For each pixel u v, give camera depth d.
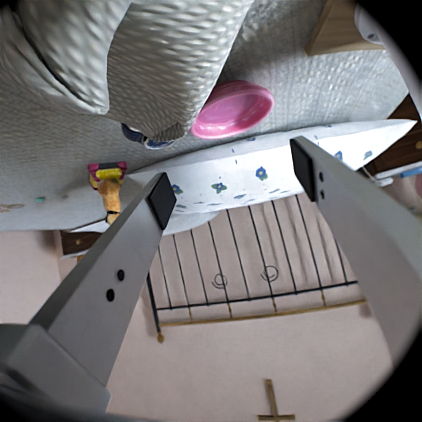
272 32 0.229
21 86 0.096
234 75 0.292
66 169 0.443
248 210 1.513
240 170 0.416
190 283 1.648
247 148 0.415
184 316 1.652
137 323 1.810
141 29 0.108
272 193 0.500
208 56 0.122
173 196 0.141
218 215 1.592
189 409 1.591
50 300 0.059
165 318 1.713
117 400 1.858
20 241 1.933
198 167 0.404
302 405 1.288
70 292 0.060
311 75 0.319
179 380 1.638
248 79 0.305
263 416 1.363
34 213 0.697
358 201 0.054
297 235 1.385
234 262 1.531
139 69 0.138
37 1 0.068
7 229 0.806
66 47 0.088
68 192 0.603
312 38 0.224
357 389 1.164
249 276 1.487
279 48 0.255
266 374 1.398
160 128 0.211
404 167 0.869
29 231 2.036
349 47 0.234
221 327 1.540
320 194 0.085
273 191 0.482
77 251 1.604
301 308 1.348
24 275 1.883
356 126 0.418
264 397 1.389
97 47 0.096
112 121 0.333
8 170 0.382
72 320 0.056
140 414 1.758
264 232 1.465
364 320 1.200
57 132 0.327
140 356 1.784
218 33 0.113
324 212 0.087
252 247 1.490
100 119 0.321
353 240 0.061
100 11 0.083
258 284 1.461
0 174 0.387
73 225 1.040
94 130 0.329
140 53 0.124
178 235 1.707
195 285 1.632
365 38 0.206
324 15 0.192
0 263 1.727
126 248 0.086
